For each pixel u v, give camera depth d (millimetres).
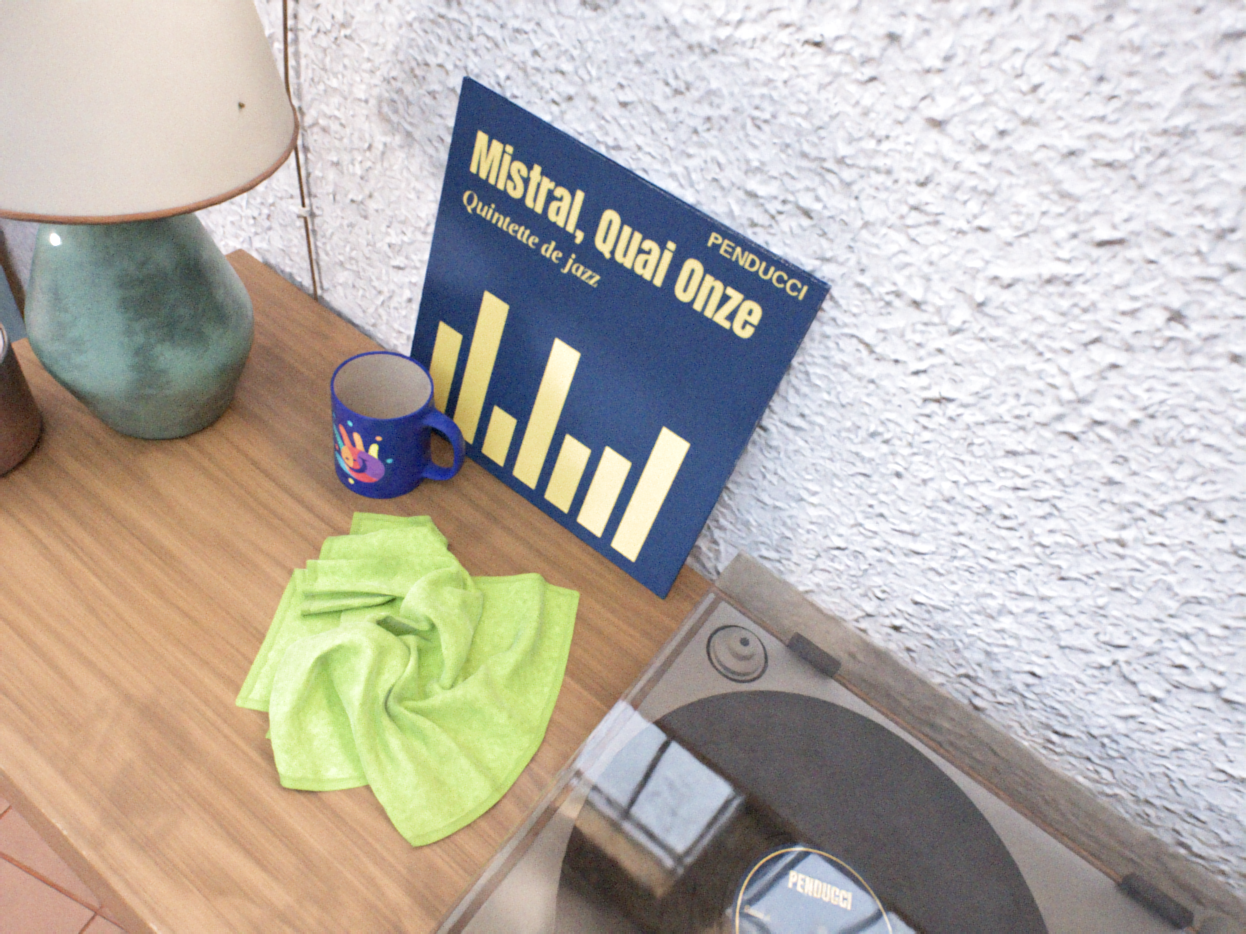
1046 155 440
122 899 516
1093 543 540
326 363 836
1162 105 402
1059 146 435
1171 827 623
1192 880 638
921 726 720
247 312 707
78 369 638
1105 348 473
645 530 712
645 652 698
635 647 699
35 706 574
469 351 737
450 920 541
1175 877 646
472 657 661
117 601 633
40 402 736
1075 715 620
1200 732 568
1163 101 401
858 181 504
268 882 534
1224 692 542
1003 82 434
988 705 664
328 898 535
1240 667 527
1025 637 609
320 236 851
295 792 572
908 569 638
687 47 522
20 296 1447
